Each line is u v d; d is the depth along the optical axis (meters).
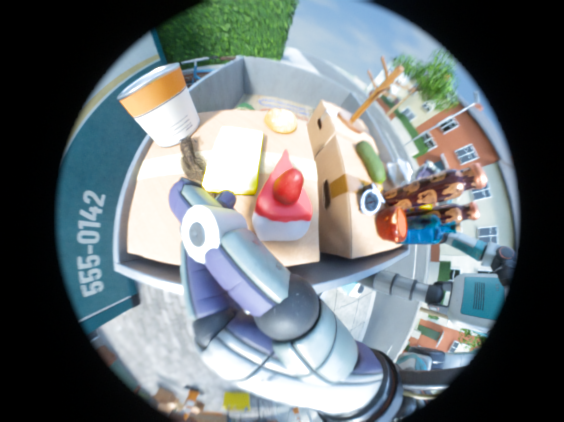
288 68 0.346
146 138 0.087
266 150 0.168
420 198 0.141
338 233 0.235
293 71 0.368
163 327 0.382
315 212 0.179
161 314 0.423
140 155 0.087
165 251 0.102
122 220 0.070
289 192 0.074
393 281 0.361
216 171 0.112
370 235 0.213
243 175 0.126
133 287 0.334
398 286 0.327
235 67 0.239
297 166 0.179
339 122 0.327
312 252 0.169
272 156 0.169
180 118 0.087
